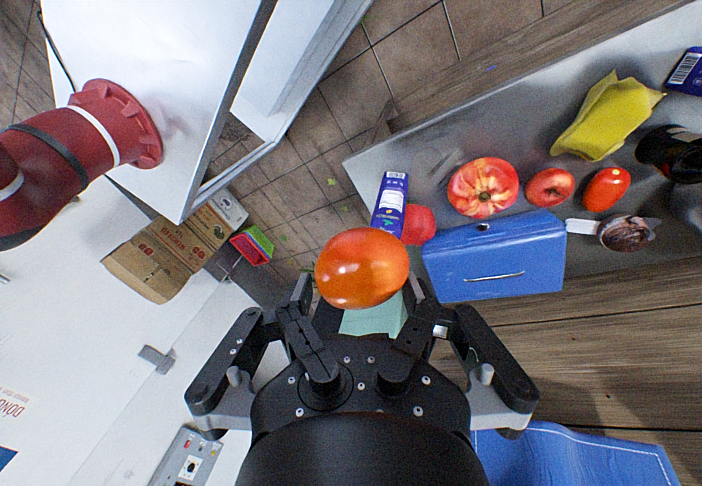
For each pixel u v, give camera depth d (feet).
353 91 3.557
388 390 0.276
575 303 1.556
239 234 5.601
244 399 0.300
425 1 2.718
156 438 3.935
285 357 6.889
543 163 1.251
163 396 4.209
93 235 3.770
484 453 1.056
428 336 0.361
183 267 4.193
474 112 1.182
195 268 4.369
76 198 3.555
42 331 3.020
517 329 1.640
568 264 1.615
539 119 1.129
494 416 0.273
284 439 0.178
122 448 3.531
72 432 2.990
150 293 3.833
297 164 4.596
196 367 4.836
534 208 1.423
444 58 3.039
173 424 4.208
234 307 5.960
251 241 5.624
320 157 4.393
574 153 1.157
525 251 1.324
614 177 1.100
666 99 0.950
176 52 1.300
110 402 3.413
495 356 0.324
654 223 1.263
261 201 5.424
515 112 1.137
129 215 4.295
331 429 0.172
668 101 0.952
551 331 1.517
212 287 5.350
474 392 0.300
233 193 5.468
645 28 0.837
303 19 2.465
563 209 1.381
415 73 3.227
